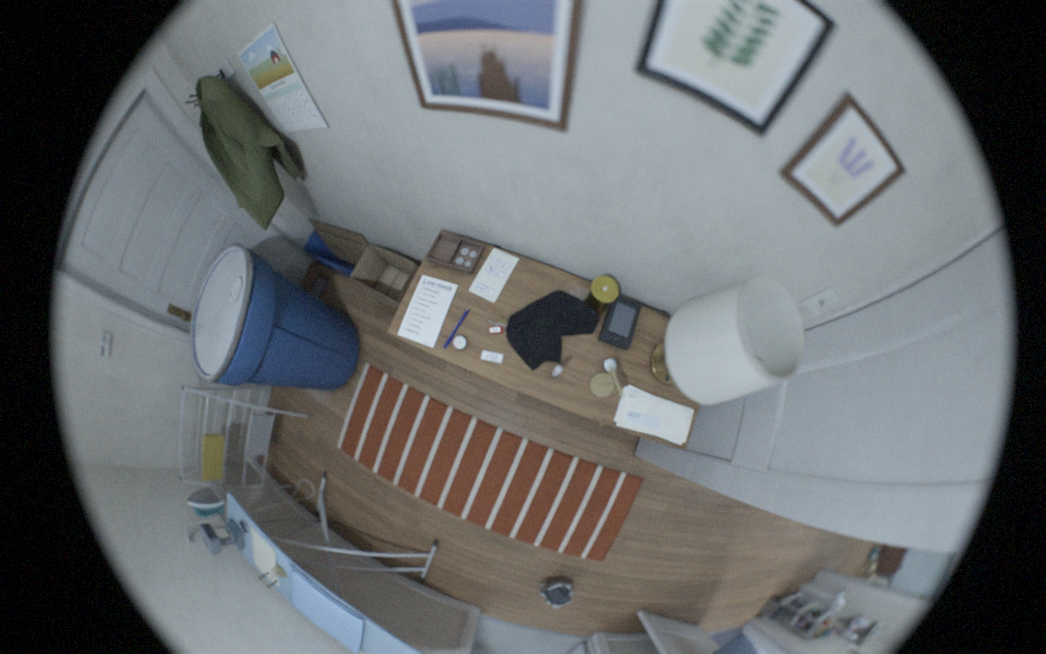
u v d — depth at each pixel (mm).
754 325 562
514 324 843
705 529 1380
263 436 1149
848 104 85
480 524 1399
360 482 1425
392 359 1610
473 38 260
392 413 1533
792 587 1099
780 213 345
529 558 1354
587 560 1352
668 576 1300
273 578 500
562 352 831
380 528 1358
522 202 674
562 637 1174
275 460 1400
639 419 784
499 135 477
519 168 557
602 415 792
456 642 842
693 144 334
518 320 845
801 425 477
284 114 445
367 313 1672
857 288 327
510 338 831
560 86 324
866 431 254
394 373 1591
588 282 881
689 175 396
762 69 148
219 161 361
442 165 621
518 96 365
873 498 157
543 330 809
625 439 1533
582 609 1249
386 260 1462
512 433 1531
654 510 1428
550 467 1489
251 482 1119
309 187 943
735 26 113
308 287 1709
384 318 1666
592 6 176
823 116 141
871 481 186
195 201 550
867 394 281
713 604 1188
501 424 1544
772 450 549
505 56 289
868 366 295
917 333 146
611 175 482
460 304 857
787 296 410
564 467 1490
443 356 821
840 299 388
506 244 921
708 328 466
